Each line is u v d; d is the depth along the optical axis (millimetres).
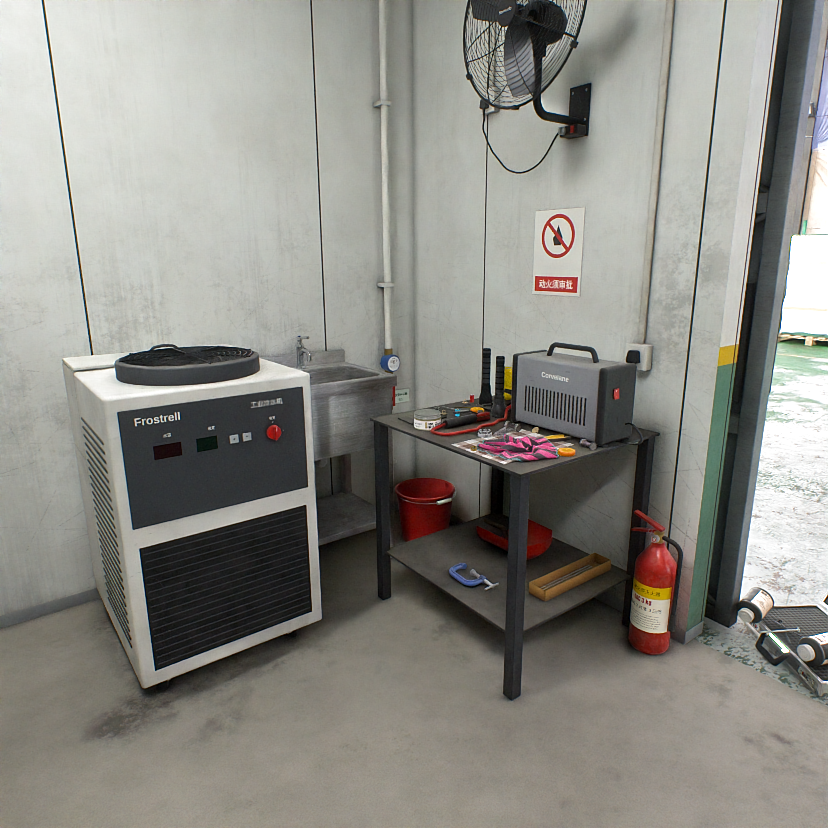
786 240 1891
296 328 2748
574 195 2234
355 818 1490
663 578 2018
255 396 1832
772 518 3192
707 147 1827
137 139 2221
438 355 3023
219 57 2334
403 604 2411
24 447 2197
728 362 1944
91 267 2213
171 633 1820
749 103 1721
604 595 2410
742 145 1748
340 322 2878
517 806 1521
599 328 2236
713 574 2286
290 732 1761
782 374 7115
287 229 2631
